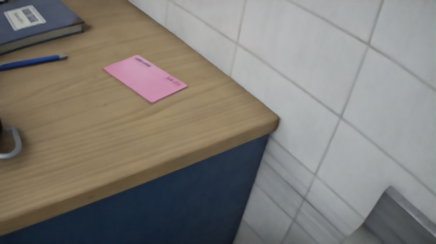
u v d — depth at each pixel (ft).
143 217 1.693
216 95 1.921
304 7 1.563
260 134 1.834
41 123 1.541
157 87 1.884
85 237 1.510
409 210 1.313
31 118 1.554
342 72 1.503
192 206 1.908
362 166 1.546
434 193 1.268
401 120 1.326
